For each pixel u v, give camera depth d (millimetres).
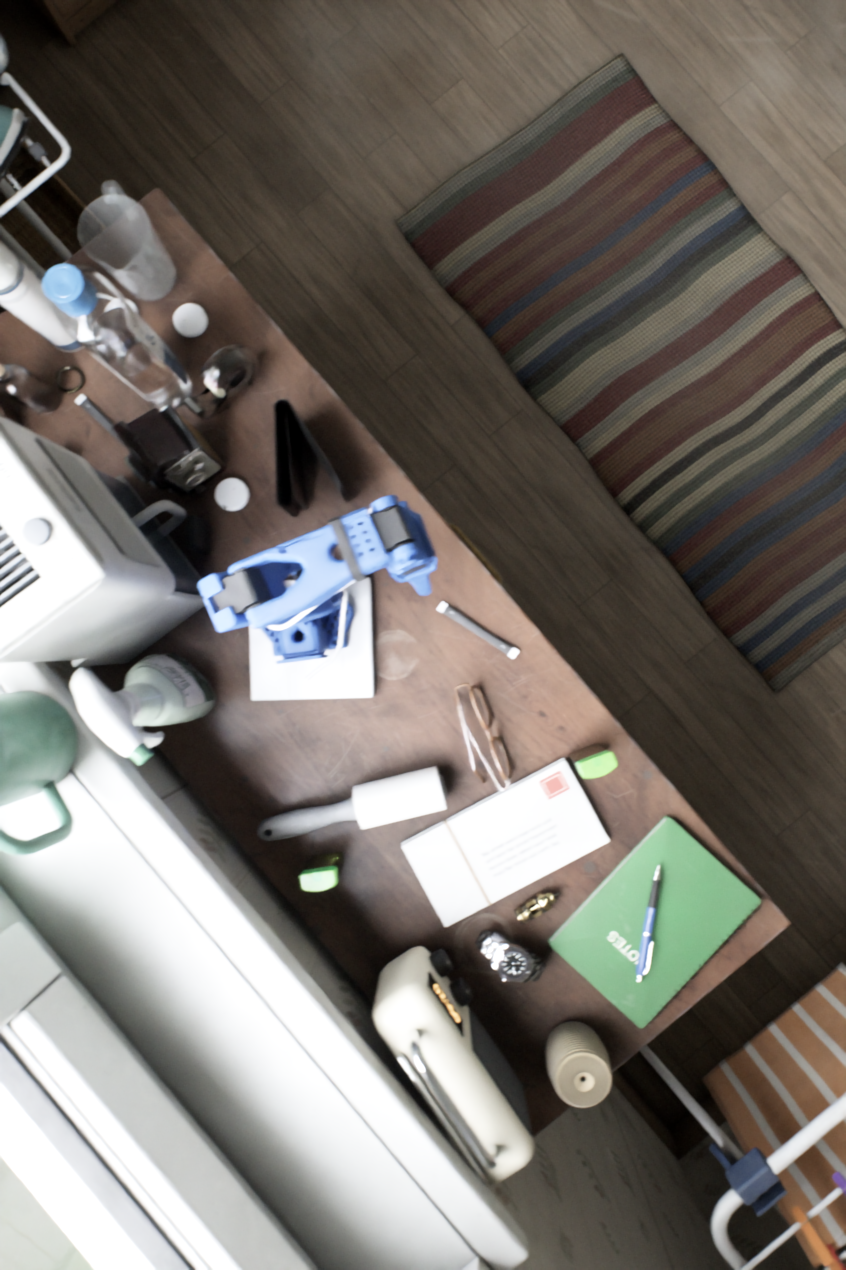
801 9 1734
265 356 857
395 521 590
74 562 561
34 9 1747
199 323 849
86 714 609
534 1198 864
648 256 1718
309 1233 677
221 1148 679
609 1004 838
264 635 833
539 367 1709
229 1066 681
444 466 1717
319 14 1742
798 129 1728
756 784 1695
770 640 1693
